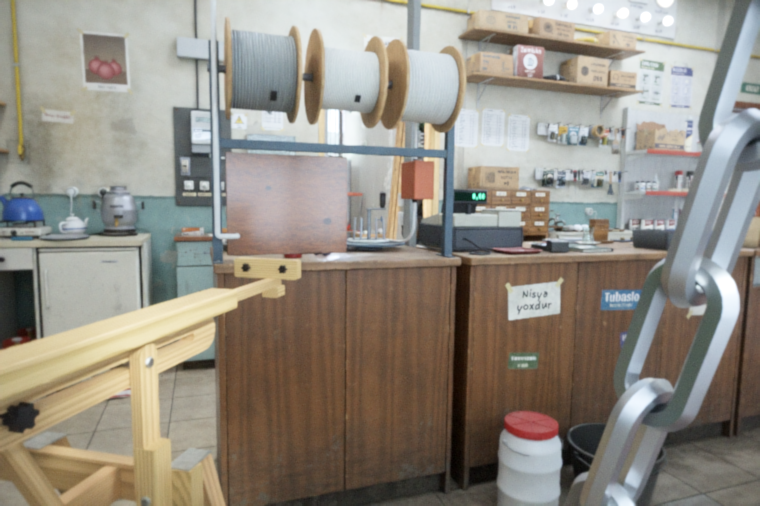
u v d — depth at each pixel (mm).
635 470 75
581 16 4452
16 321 3272
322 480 1811
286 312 1705
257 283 1109
